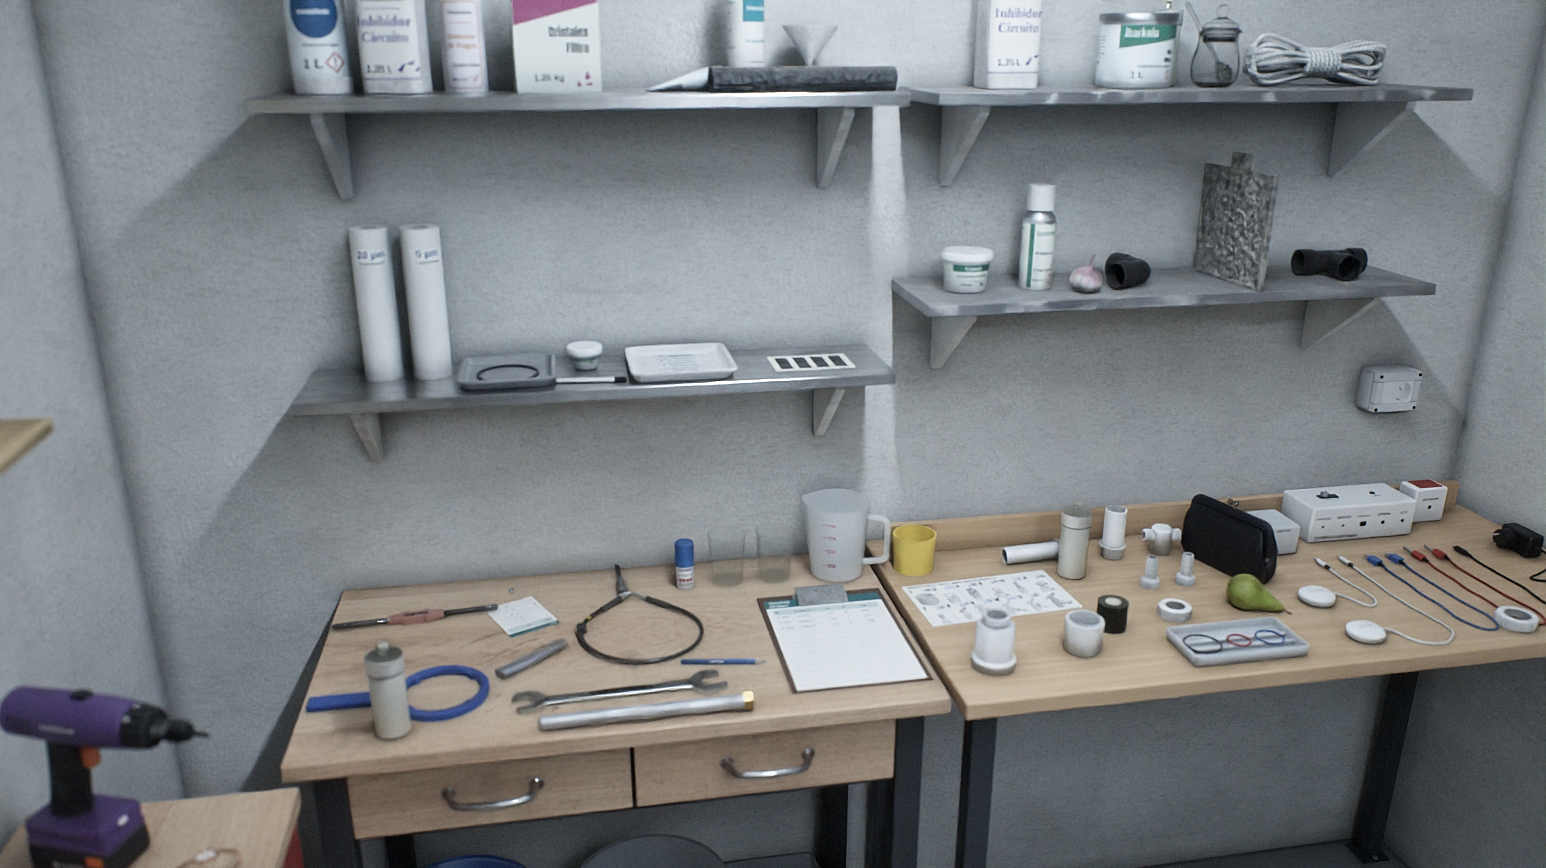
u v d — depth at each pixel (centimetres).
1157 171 213.3
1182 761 260.4
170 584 204.4
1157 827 265.4
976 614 197.5
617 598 204.5
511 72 187.3
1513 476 231.9
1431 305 233.5
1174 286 204.7
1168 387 228.5
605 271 200.6
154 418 194.6
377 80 170.0
